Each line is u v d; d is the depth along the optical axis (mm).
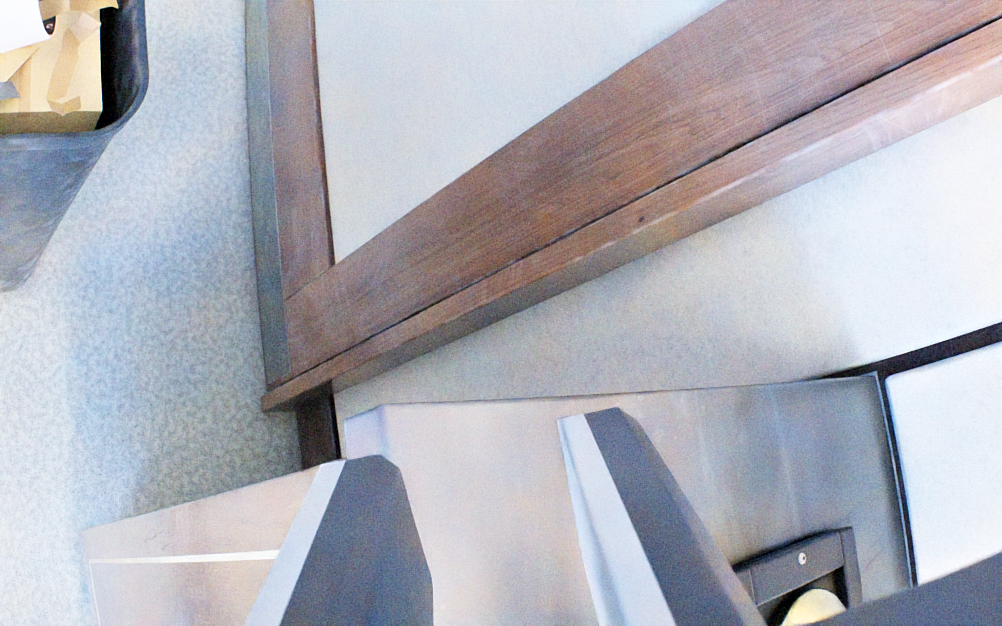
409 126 874
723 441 382
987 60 383
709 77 555
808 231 546
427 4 857
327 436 1084
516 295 721
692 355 625
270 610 59
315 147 1037
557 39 692
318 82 1060
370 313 910
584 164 653
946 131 461
